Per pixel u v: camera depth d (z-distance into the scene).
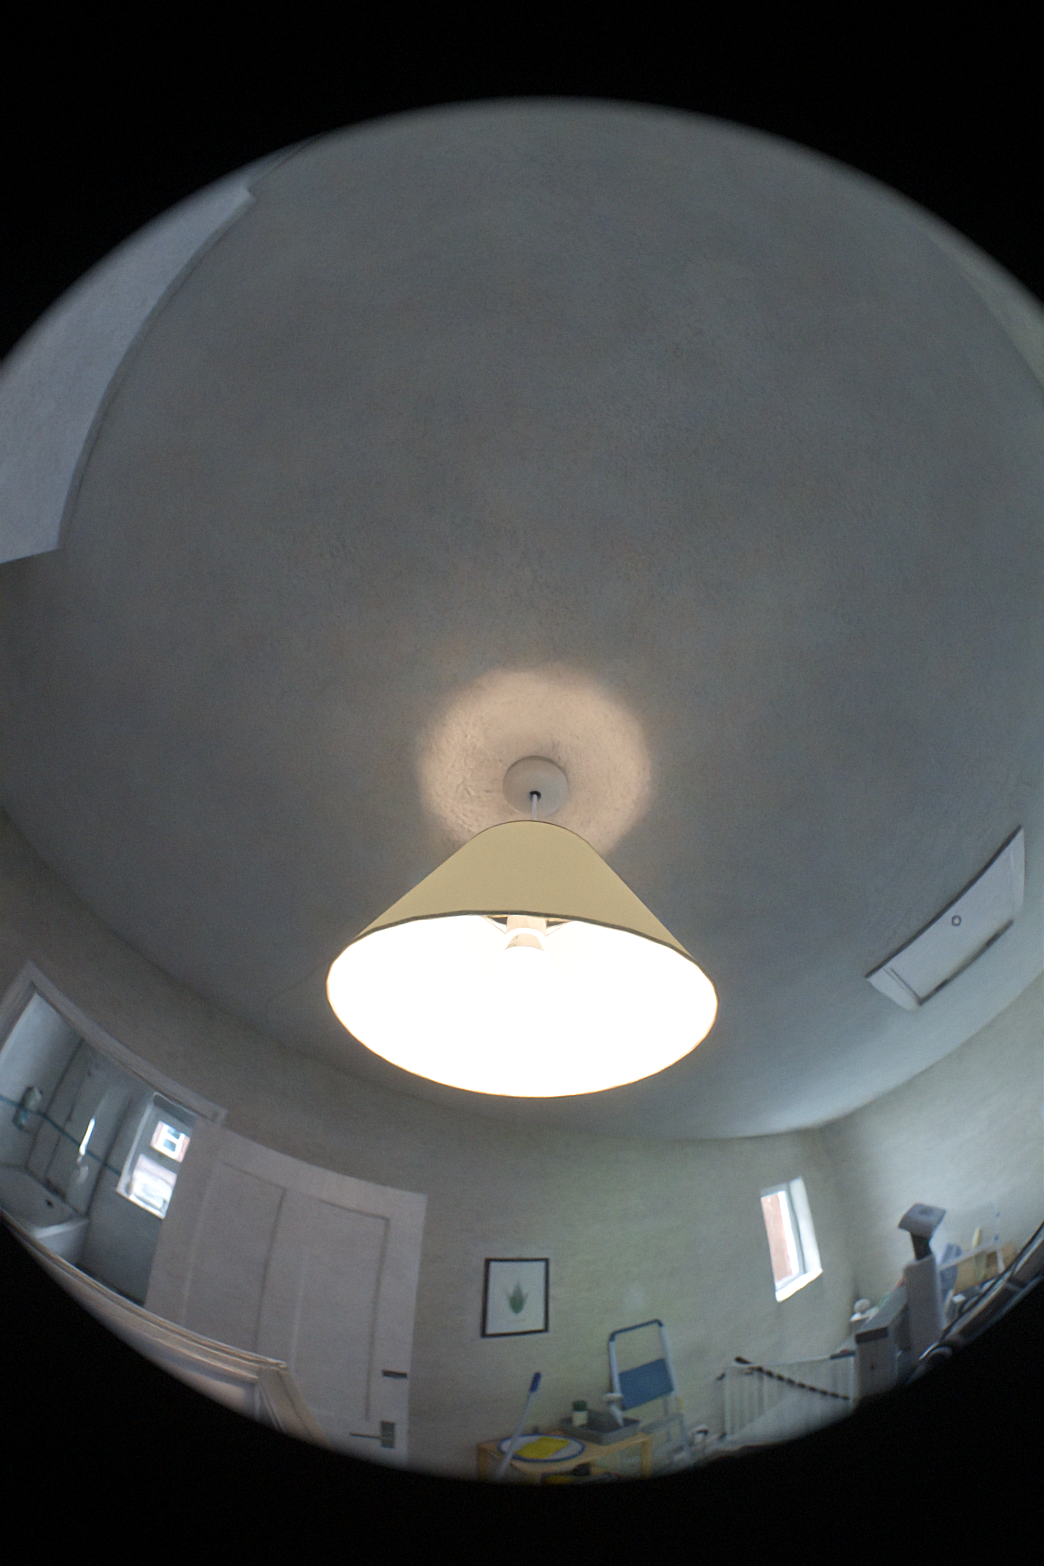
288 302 0.188
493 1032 0.358
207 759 0.549
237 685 0.487
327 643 0.465
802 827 0.609
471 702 0.510
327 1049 1.127
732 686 0.493
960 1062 1.802
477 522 0.397
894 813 0.596
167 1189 1.150
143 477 0.290
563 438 0.344
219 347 0.203
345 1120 1.077
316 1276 0.452
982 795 0.574
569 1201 1.241
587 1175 1.401
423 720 0.522
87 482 0.251
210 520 0.357
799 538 0.386
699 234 0.144
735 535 0.394
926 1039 1.456
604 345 0.276
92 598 0.373
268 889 0.702
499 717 0.521
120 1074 1.526
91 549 0.325
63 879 0.801
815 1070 1.330
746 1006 0.913
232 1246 0.396
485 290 0.227
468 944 0.398
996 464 0.236
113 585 0.372
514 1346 0.509
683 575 0.424
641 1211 1.321
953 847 0.647
